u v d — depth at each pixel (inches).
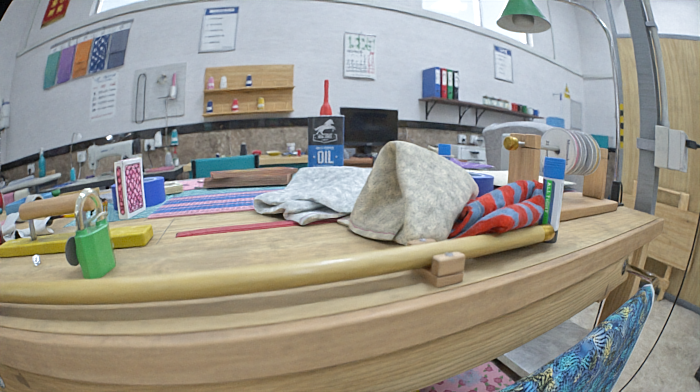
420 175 11.71
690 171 48.35
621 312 11.28
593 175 20.41
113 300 5.67
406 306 7.72
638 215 18.23
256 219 15.68
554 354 42.83
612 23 59.87
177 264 9.55
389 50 107.00
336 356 7.13
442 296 8.20
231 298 7.71
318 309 7.49
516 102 137.15
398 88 112.26
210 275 6.82
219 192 23.69
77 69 59.96
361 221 13.37
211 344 5.82
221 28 81.55
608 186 155.61
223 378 6.09
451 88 110.15
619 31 119.22
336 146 34.02
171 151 85.54
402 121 114.89
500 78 129.50
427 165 12.31
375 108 104.34
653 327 47.05
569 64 149.90
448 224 11.13
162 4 68.46
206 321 6.49
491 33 121.41
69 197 9.18
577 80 155.75
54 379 4.95
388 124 107.57
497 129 73.75
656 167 18.42
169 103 81.34
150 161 83.06
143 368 5.20
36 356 3.61
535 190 12.03
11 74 38.98
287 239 12.68
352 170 19.16
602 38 133.52
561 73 147.88
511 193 11.65
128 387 6.39
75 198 9.31
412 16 106.59
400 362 10.10
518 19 20.56
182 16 74.30
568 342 45.29
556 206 11.92
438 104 120.47
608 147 151.14
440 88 109.51
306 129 102.31
